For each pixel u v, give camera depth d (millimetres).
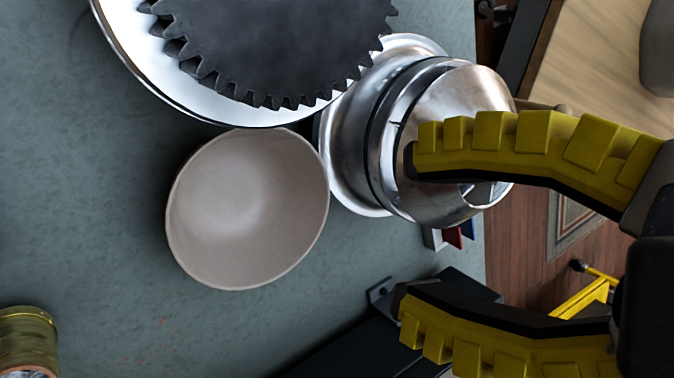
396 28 339
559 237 2436
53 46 227
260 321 351
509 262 2241
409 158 157
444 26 365
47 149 239
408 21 343
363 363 358
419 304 151
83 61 236
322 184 286
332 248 369
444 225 288
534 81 442
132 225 275
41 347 220
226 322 334
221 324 332
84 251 264
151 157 270
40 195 243
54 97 234
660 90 554
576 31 453
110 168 259
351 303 400
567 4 433
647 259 70
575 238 2543
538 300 2531
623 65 522
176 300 306
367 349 369
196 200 284
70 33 229
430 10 352
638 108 574
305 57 179
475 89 256
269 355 366
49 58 228
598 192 109
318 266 367
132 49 163
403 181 259
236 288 270
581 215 2500
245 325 344
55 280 260
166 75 172
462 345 136
